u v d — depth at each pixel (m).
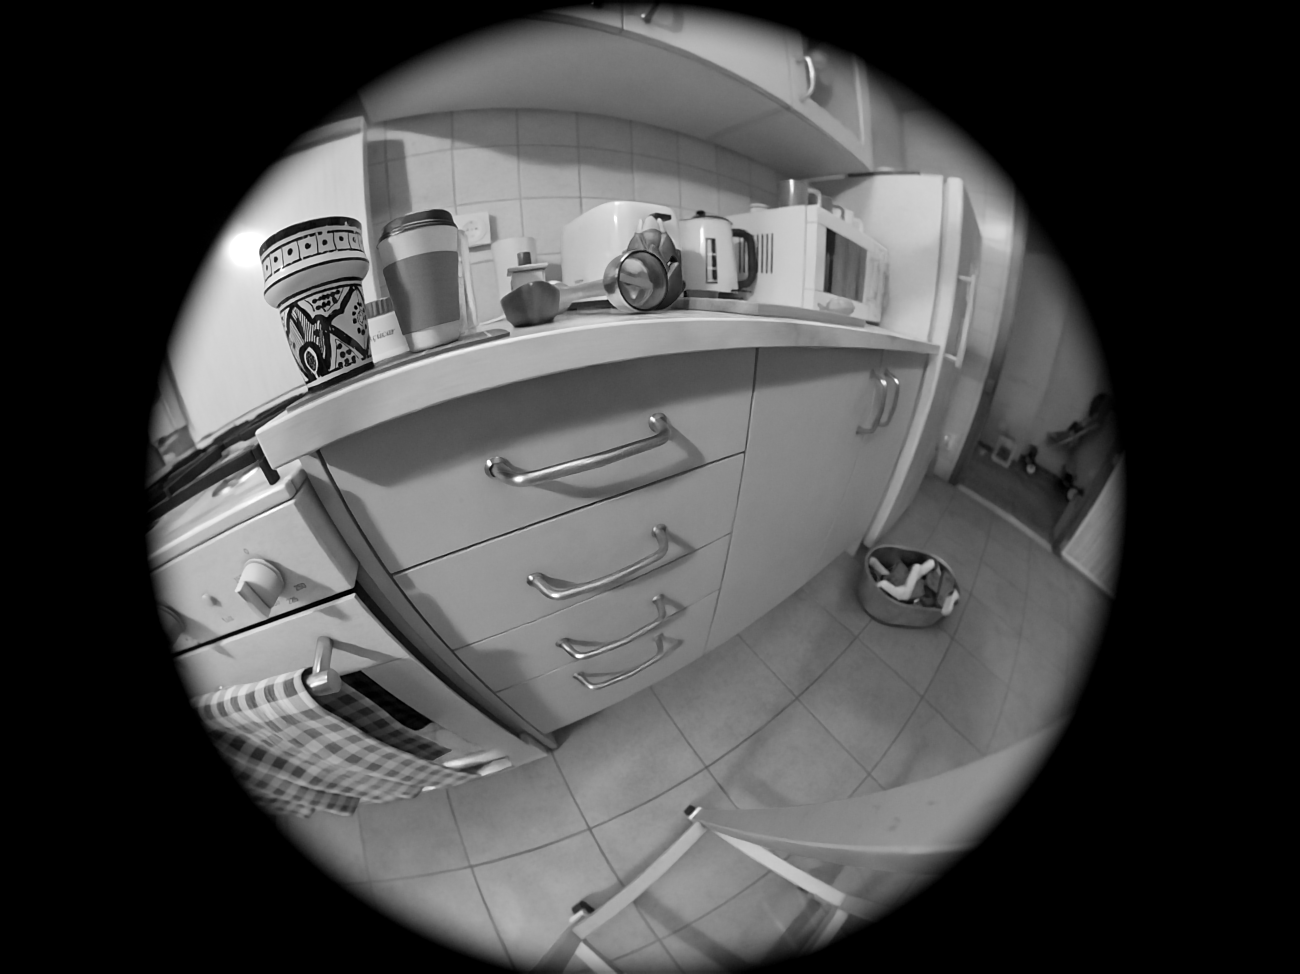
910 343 0.469
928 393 0.717
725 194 0.687
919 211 0.466
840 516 0.767
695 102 0.364
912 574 0.820
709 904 0.305
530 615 0.360
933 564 0.850
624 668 0.557
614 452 0.253
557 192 0.523
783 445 0.447
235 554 0.122
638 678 0.618
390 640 0.234
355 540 0.208
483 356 0.171
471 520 0.263
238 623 0.134
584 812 0.513
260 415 0.303
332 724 0.160
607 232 0.395
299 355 0.123
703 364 0.304
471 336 0.227
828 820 0.088
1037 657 0.515
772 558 0.634
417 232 0.138
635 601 0.452
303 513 0.154
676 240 0.436
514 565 0.312
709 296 0.511
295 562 0.159
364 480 0.194
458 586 0.288
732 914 0.275
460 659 0.345
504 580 0.315
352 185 0.272
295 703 0.133
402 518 0.226
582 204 0.566
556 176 0.496
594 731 0.700
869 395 0.537
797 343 0.300
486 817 0.472
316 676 0.154
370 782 0.230
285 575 0.156
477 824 0.451
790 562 0.711
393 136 0.268
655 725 0.711
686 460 0.360
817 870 0.321
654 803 0.533
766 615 0.980
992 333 0.974
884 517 1.005
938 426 0.960
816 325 0.301
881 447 0.721
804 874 0.250
